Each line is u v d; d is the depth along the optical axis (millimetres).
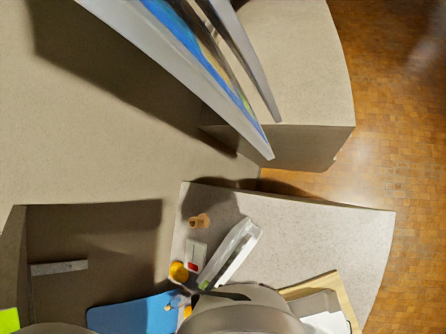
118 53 280
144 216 390
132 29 51
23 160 148
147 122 385
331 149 527
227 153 782
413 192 690
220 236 408
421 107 721
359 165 947
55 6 133
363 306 198
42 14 120
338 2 1219
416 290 486
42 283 147
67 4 149
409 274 555
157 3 71
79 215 240
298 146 578
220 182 743
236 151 871
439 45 604
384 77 915
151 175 409
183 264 432
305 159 759
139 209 376
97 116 268
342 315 166
